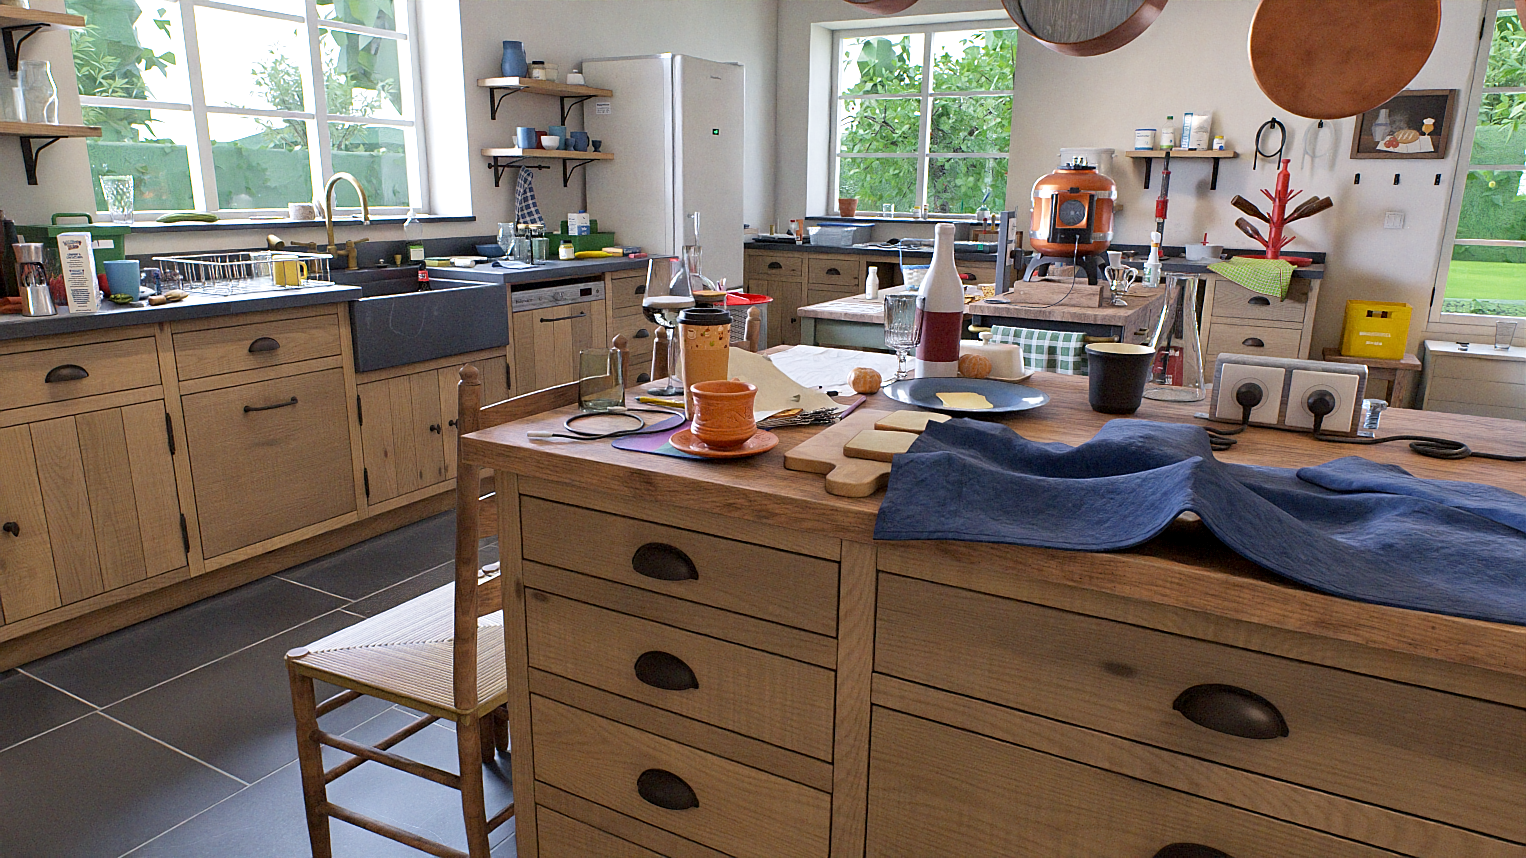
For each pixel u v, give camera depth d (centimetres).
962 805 113.3
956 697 110.6
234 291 303.1
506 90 455.8
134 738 226.5
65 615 262.8
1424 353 555.5
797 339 647.2
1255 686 94.4
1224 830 98.9
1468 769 87.0
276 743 225.4
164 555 284.1
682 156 477.1
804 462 121.2
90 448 262.6
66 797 204.8
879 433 128.7
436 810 202.3
